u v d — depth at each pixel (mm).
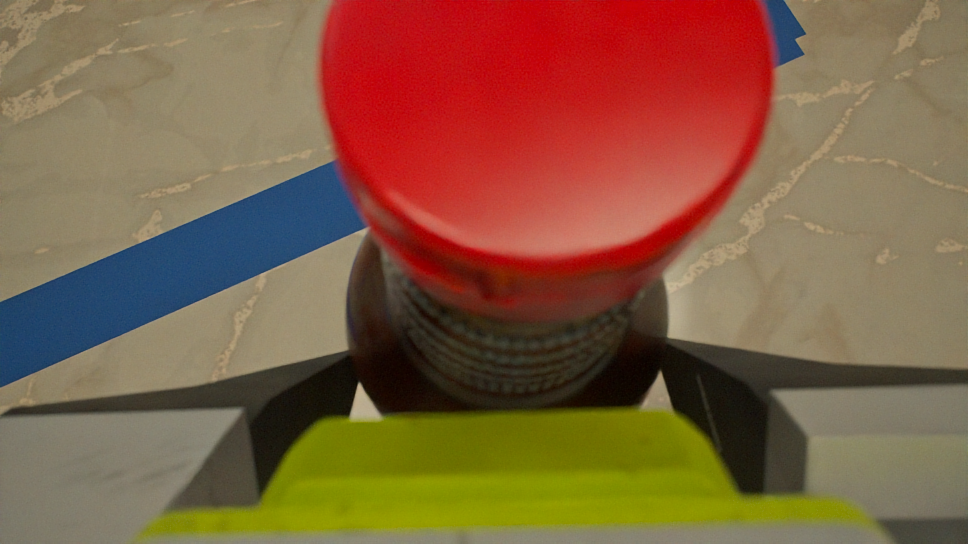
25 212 286
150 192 287
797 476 76
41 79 301
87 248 281
